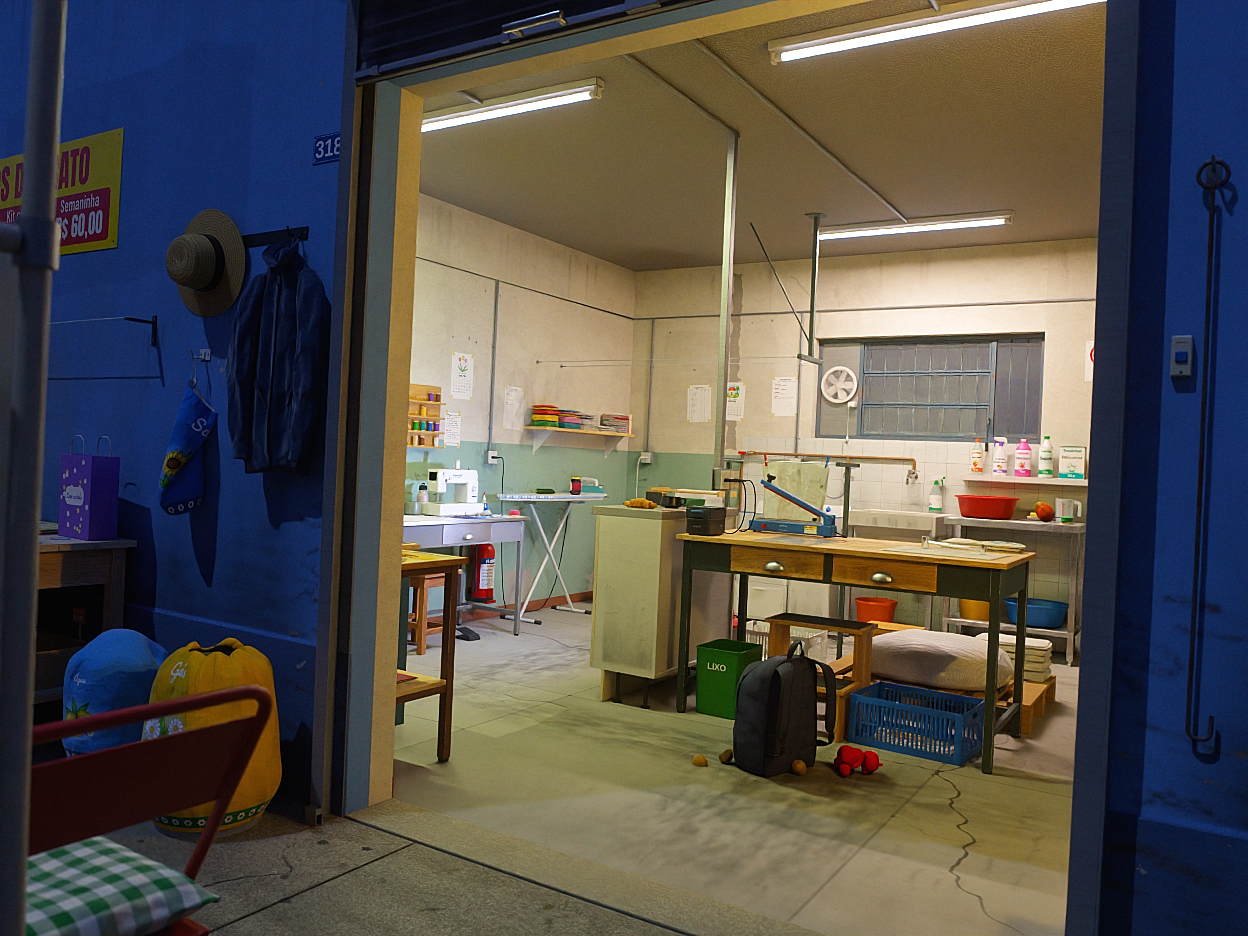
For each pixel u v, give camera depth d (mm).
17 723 893
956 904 2484
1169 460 1760
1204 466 1730
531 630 6159
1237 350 1707
